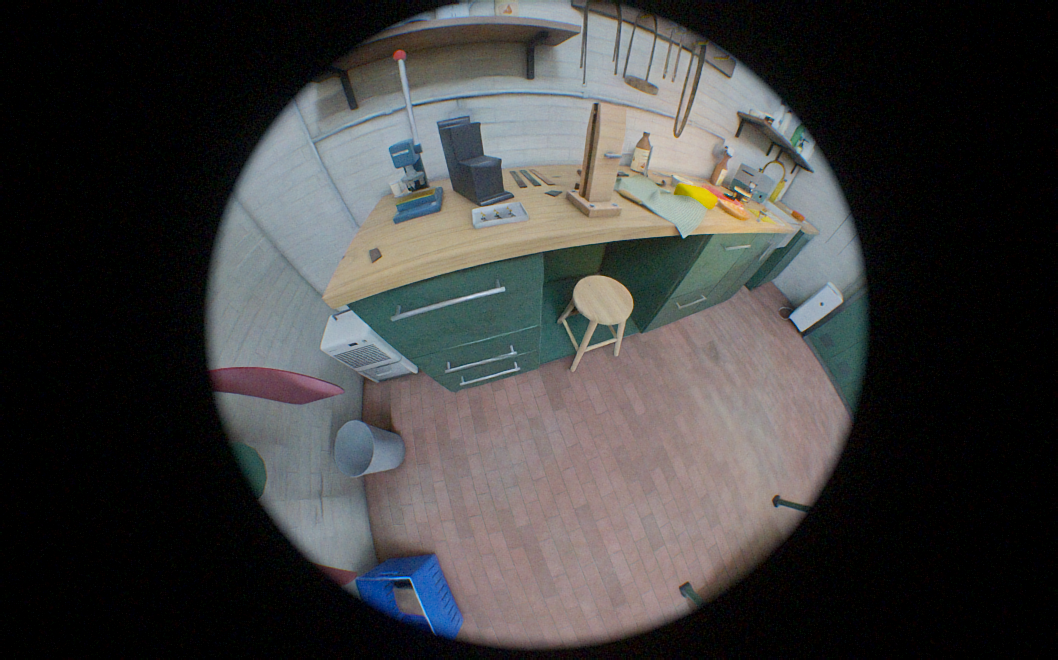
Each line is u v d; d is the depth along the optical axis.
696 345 1.253
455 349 0.673
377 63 0.264
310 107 0.260
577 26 0.244
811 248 1.155
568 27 0.246
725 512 0.620
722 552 0.487
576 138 0.699
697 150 0.813
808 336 1.171
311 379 0.363
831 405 0.812
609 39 0.349
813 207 0.984
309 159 0.386
